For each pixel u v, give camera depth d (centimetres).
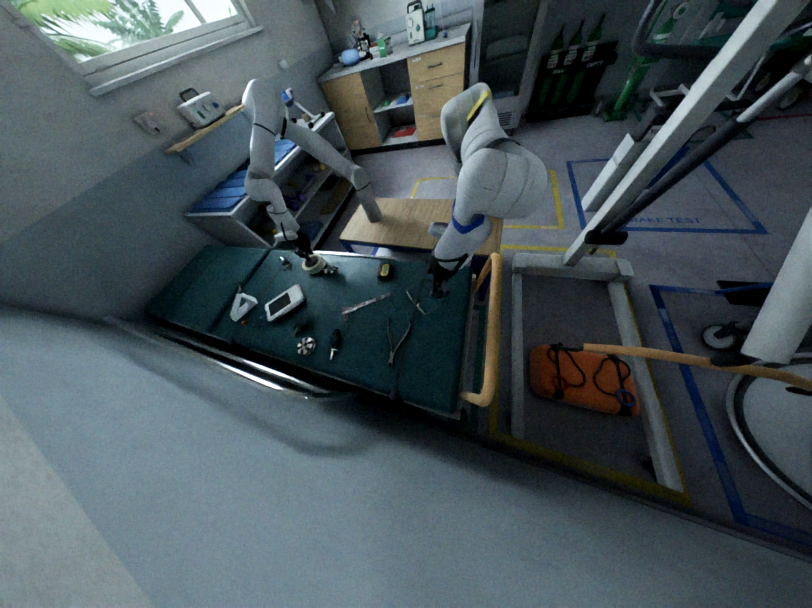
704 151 48.8
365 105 233.1
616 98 212.3
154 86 115.2
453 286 73.1
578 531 38.8
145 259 121.0
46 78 86.1
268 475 29.5
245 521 21.3
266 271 103.3
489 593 21.1
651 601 26.0
